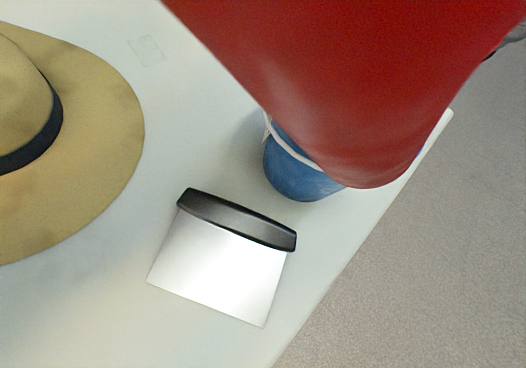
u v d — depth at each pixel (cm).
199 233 34.9
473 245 136.9
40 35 43.4
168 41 49.5
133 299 31.2
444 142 165.2
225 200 35.6
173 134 41.6
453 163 159.1
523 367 116.3
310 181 32.8
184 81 46.4
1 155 30.1
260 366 31.1
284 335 33.0
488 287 128.2
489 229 143.4
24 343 27.9
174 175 38.8
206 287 33.1
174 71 46.8
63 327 28.8
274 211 39.7
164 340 30.2
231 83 48.5
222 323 32.2
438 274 125.6
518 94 199.5
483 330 118.8
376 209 43.7
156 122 41.8
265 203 39.9
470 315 120.3
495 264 134.6
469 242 137.1
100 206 34.4
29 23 44.5
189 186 38.5
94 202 34.3
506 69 210.6
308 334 102.8
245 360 31.0
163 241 34.6
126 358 28.7
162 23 51.2
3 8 44.5
